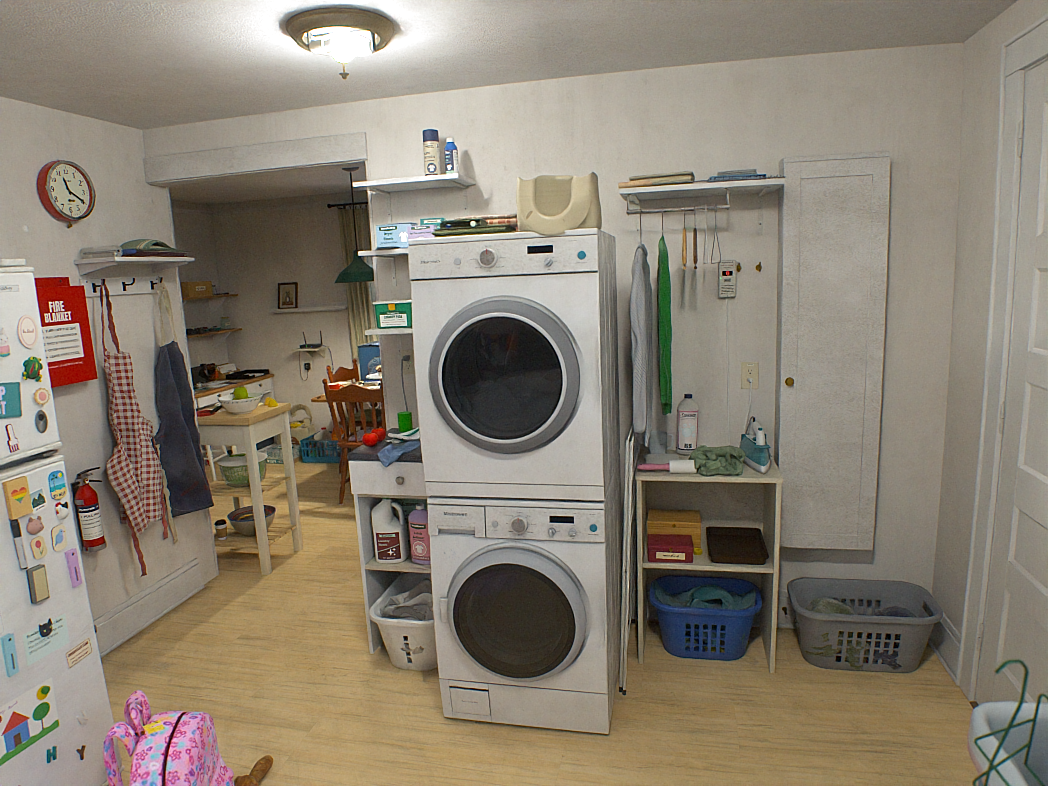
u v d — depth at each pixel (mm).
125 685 2712
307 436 6222
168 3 1794
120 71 2326
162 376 3268
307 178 5057
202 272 6155
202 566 3634
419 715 2470
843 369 2593
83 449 2887
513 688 2323
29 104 2612
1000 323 2149
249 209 6166
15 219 2566
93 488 2937
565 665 2208
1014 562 2106
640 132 2719
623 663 2518
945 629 2597
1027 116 1974
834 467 2668
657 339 2858
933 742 2170
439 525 2277
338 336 6216
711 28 2221
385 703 2550
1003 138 2095
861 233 2490
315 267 6140
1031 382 1991
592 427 2086
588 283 2025
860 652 2564
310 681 2710
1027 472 2015
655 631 2978
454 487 2244
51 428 1844
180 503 3387
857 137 2547
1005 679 2130
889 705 2375
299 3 1862
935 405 2662
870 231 2482
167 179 3204
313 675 2752
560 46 2352
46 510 1824
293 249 6155
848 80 2517
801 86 2557
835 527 2710
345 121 2979
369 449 2768
